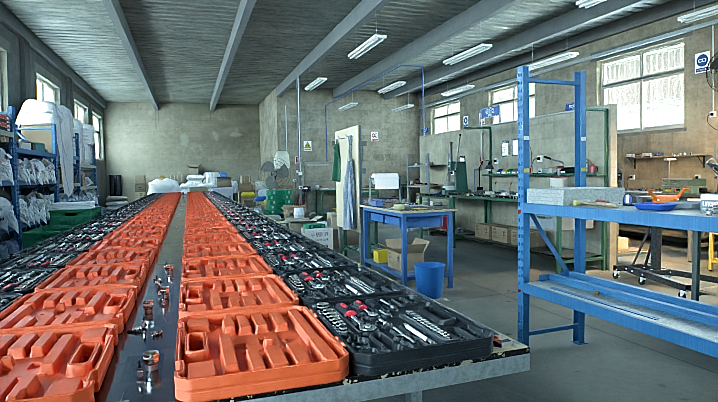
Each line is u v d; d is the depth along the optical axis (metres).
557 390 2.564
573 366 2.875
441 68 12.249
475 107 13.146
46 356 1.056
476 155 8.131
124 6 7.421
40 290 1.607
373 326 1.173
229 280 1.741
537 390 2.573
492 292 4.723
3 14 7.088
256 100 17.294
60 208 5.123
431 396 2.541
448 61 8.541
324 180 13.101
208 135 17.695
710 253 5.366
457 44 10.173
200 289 1.588
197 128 17.559
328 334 1.118
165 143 17.227
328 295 1.564
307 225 7.260
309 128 15.121
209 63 11.420
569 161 6.132
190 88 14.587
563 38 9.765
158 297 1.670
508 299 4.448
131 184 16.921
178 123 17.340
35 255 2.375
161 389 0.937
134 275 1.843
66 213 5.636
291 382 0.933
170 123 17.252
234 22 8.317
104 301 1.535
